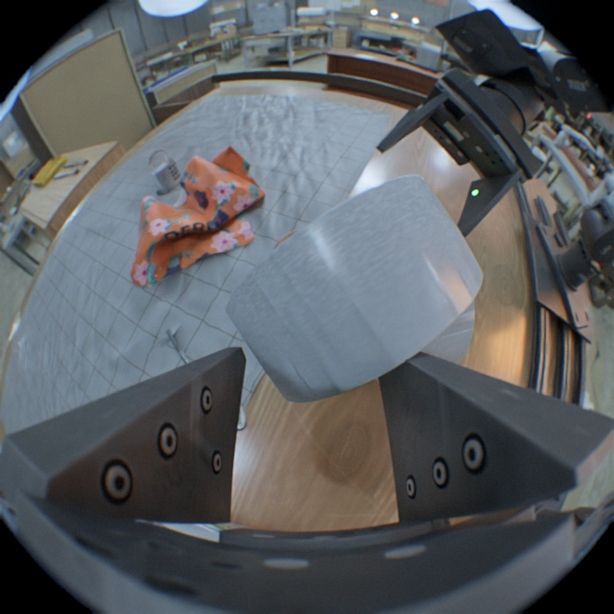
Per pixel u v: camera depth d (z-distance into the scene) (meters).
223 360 0.081
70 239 0.308
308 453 0.203
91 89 0.572
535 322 0.238
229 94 0.495
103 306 0.255
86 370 0.223
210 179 0.265
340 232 0.070
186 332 0.244
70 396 0.209
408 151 0.364
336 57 1.965
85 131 0.760
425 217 0.074
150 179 0.346
